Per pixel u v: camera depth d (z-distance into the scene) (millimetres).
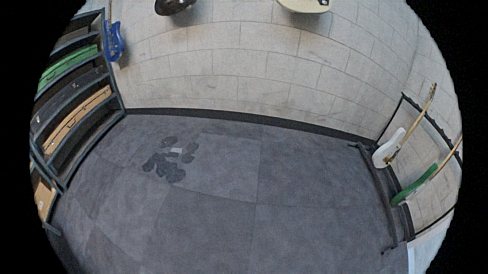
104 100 804
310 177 772
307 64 723
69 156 514
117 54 556
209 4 482
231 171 778
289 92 902
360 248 404
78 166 575
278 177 765
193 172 749
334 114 944
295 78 816
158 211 545
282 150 932
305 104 945
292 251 462
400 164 616
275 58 740
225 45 711
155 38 636
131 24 476
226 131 1047
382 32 311
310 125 1069
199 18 559
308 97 898
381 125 864
